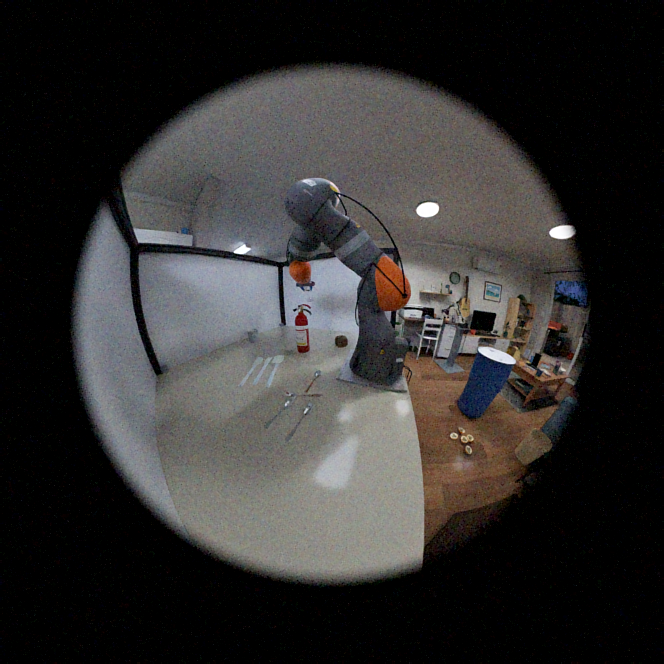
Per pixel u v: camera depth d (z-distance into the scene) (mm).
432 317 1942
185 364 424
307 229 287
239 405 296
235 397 324
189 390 278
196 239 528
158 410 133
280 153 399
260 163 443
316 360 627
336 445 213
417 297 2169
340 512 71
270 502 75
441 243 1628
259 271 976
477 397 563
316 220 252
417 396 1075
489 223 579
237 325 835
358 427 260
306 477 136
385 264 325
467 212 651
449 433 550
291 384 437
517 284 921
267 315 1144
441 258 1750
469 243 1234
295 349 753
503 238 613
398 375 447
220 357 573
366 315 476
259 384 415
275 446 197
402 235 1772
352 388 419
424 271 1978
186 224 589
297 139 305
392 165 491
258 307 1028
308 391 404
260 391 378
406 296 334
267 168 513
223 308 708
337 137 308
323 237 304
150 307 249
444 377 1264
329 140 334
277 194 876
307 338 702
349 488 115
